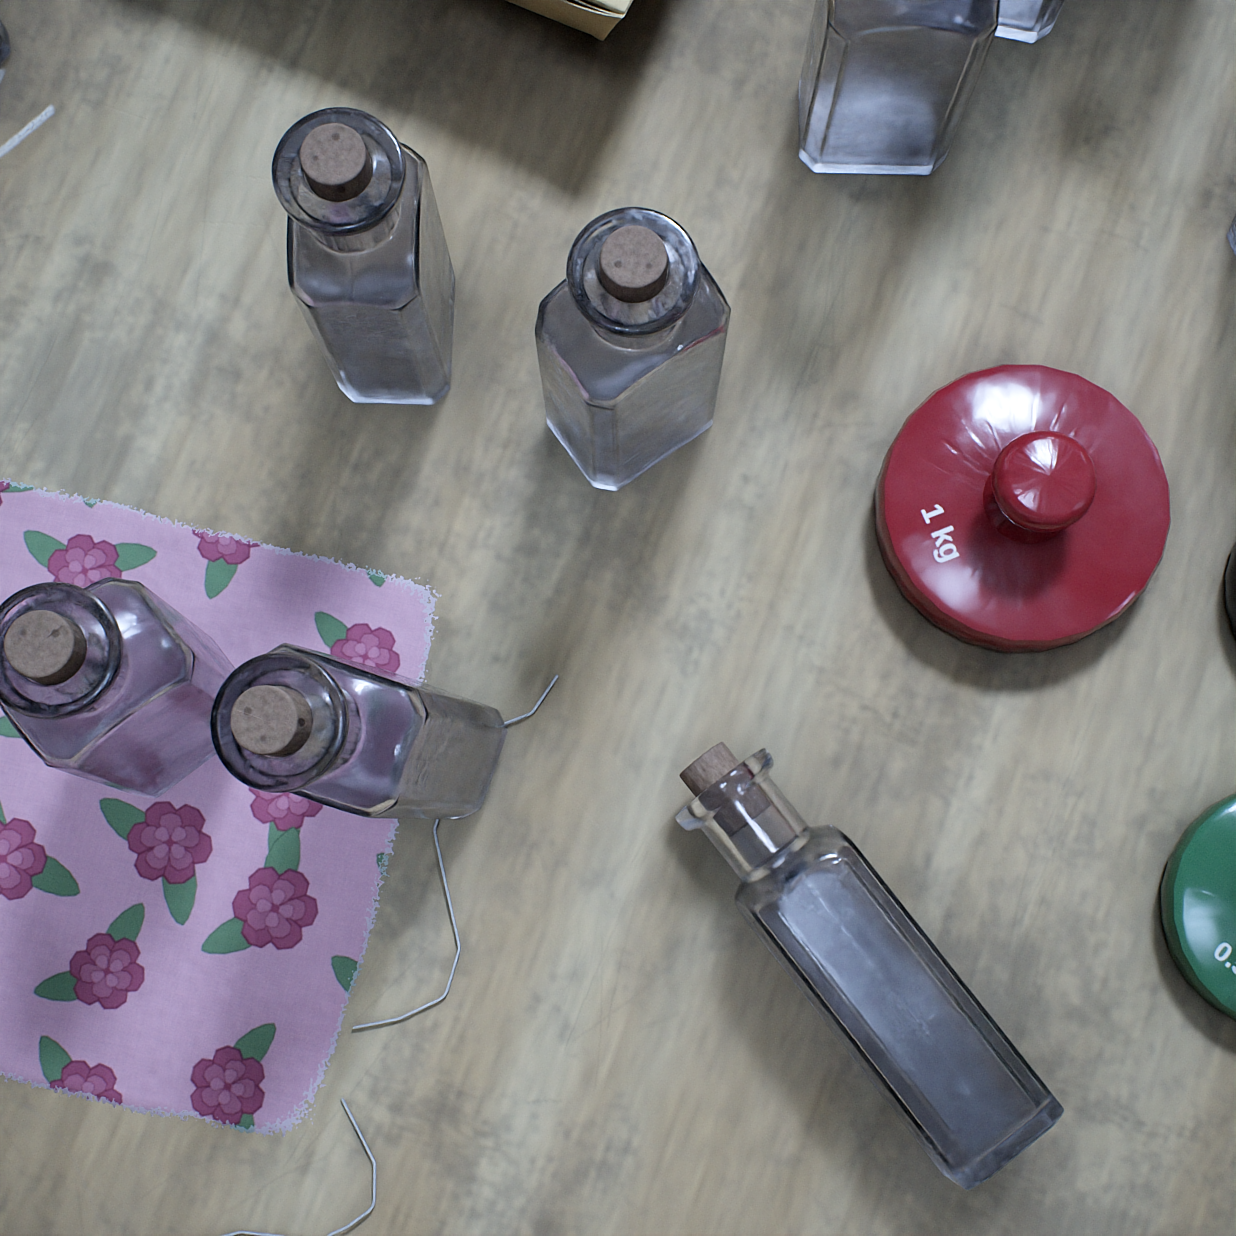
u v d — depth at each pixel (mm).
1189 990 592
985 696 607
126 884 596
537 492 618
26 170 636
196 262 631
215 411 622
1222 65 644
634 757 604
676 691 607
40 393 623
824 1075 587
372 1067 587
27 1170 581
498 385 624
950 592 591
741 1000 591
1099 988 592
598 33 628
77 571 613
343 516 617
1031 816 601
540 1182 582
